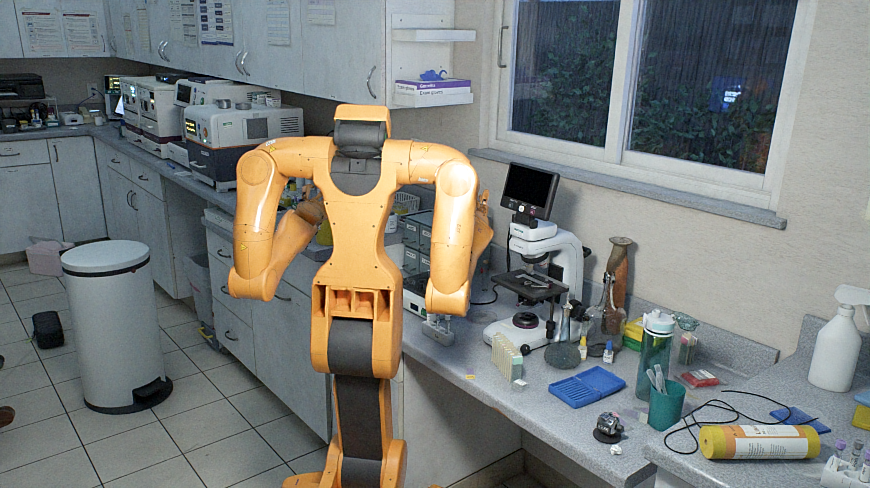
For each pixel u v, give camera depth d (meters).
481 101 2.427
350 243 1.538
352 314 1.574
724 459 1.255
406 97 2.301
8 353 3.456
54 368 3.318
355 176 1.512
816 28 1.519
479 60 2.388
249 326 3.008
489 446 2.449
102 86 5.182
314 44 2.635
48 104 4.931
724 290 1.816
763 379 1.541
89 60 5.080
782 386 1.513
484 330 1.940
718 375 1.796
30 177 4.508
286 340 2.697
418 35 2.200
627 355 1.893
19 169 4.456
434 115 2.646
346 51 2.464
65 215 4.703
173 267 3.807
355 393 1.670
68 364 3.358
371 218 1.518
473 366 1.816
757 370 1.763
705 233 1.827
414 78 2.406
